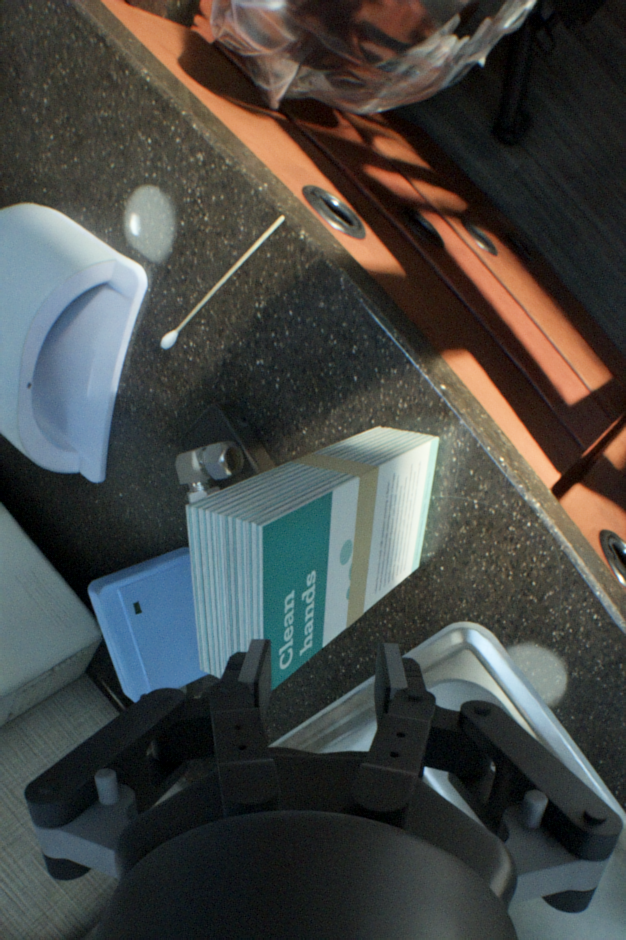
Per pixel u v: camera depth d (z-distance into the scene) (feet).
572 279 3.034
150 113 1.186
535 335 1.937
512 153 2.824
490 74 2.653
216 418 1.503
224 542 0.910
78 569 2.404
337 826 0.264
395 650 0.640
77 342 1.690
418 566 1.486
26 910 2.014
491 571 1.376
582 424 1.791
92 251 1.416
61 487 2.171
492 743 0.475
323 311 1.255
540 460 1.440
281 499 0.937
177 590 1.842
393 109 2.999
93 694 2.451
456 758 0.533
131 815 0.454
